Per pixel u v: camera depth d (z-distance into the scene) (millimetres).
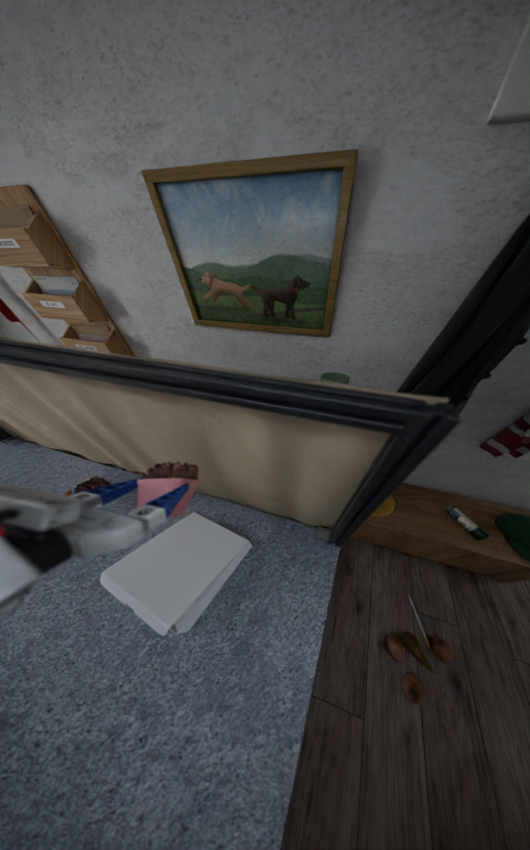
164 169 458
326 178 410
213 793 296
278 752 324
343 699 731
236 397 248
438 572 1084
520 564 777
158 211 519
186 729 338
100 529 201
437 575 1072
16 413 704
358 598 977
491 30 284
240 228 506
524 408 649
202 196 481
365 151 383
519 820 572
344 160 383
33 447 896
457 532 871
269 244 514
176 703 358
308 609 472
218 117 401
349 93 346
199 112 403
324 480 420
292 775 309
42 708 349
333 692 743
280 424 323
